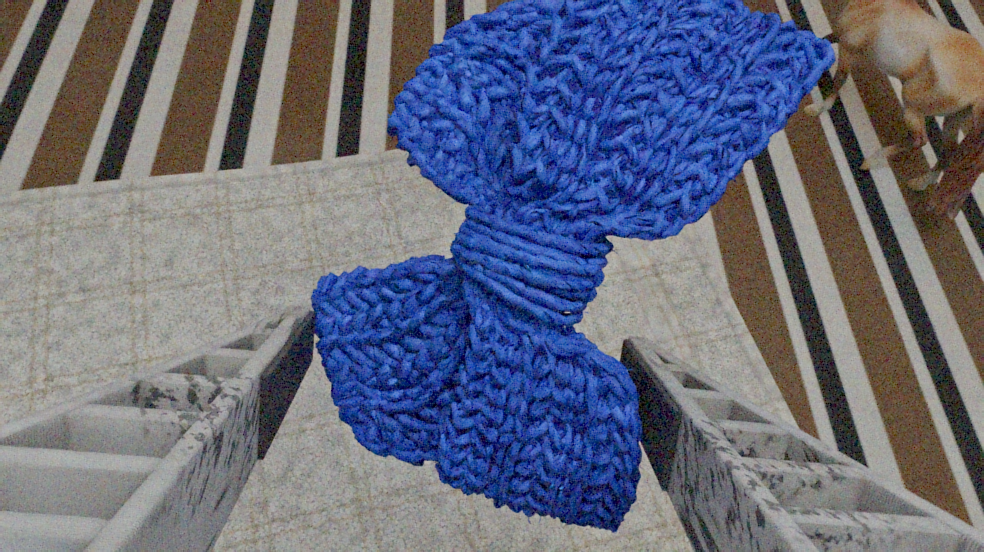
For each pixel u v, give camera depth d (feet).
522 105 0.394
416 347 0.482
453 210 1.839
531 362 0.422
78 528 0.224
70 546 0.220
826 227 1.952
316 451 1.476
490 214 0.447
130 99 1.942
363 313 0.486
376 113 2.006
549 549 1.420
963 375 1.746
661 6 0.398
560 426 0.443
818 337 1.761
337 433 1.500
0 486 0.260
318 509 1.416
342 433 1.501
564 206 0.399
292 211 1.787
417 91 0.454
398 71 2.103
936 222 2.002
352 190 1.840
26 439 0.282
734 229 1.915
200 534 0.291
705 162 0.389
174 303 1.621
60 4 2.108
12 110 1.881
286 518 1.401
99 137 1.863
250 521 1.391
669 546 1.447
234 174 1.829
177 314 1.607
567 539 1.434
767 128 0.388
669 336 1.706
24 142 1.830
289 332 0.432
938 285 1.885
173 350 1.561
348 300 0.487
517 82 0.451
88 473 0.260
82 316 1.581
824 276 1.863
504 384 0.431
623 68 0.392
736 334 1.728
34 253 1.652
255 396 0.359
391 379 0.500
